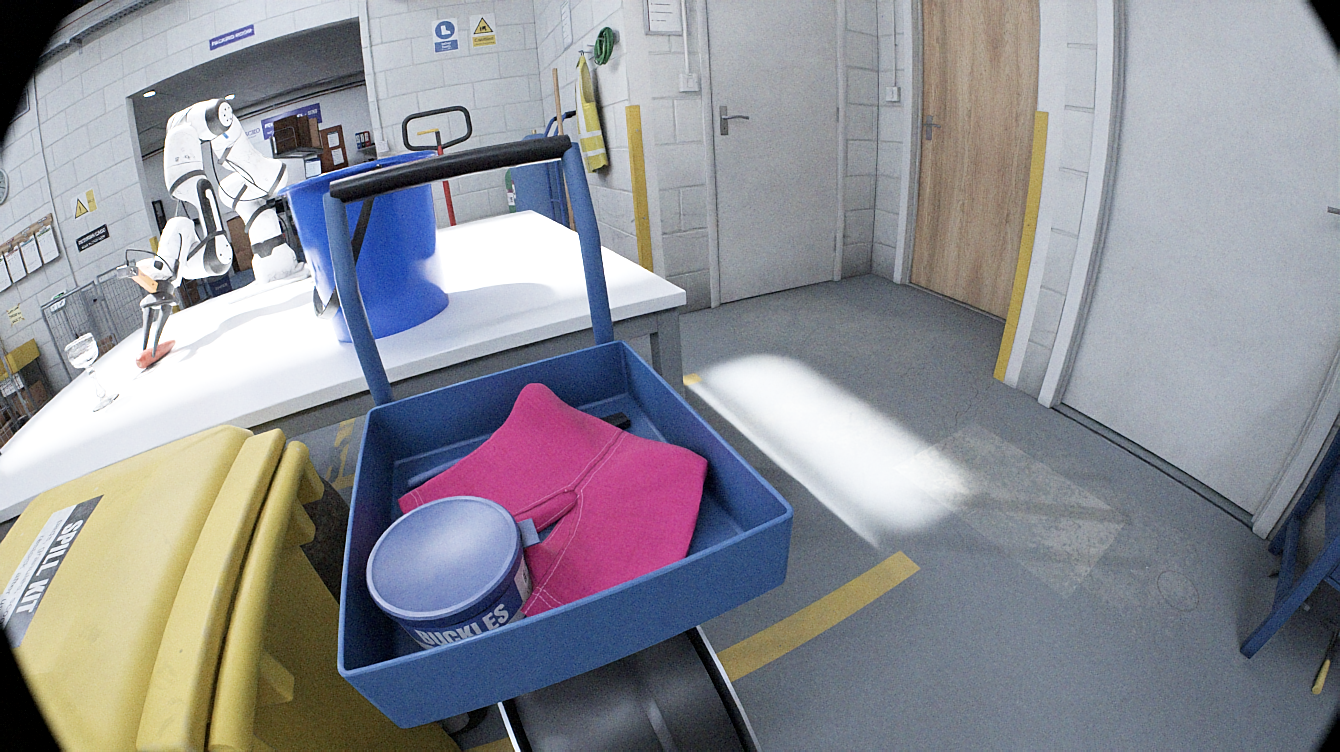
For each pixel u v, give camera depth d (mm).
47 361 1904
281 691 223
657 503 359
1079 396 1541
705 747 380
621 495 367
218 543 253
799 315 2508
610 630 245
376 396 415
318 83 6409
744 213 2508
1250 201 772
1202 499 1048
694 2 1868
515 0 2956
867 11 2248
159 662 157
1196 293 1027
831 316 2480
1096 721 623
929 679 809
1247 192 772
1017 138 1938
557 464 394
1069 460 1332
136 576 191
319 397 535
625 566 320
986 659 820
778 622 982
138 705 126
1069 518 1119
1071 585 929
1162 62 859
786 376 1944
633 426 479
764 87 2226
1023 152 1939
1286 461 789
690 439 395
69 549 184
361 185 364
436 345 622
